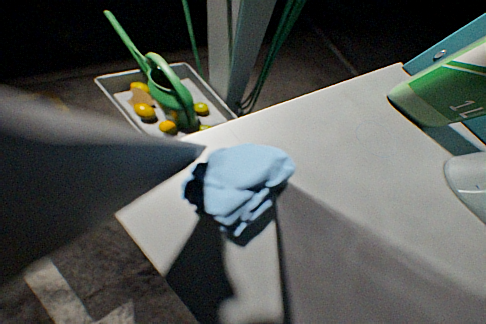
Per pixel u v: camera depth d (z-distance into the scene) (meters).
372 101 0.162
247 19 0.307
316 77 1.609
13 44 0.975
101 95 1.009
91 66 1.053
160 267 0.075
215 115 0.657
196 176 0.058
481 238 0.136
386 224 0.116
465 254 0.126
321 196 0.110
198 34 1.393
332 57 1.800
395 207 0.123
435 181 0.145
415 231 0.121
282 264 0.089
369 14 2.429
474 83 0.119
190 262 0.079
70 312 0.672
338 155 0.126
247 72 0.476
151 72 0.412
